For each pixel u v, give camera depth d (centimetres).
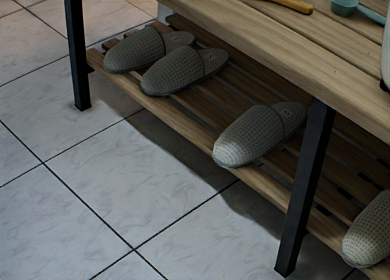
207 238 116.2
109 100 139.2
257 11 87.6
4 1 164.3
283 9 89.2
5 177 118.3
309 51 82.1
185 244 114.4
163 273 109.2
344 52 83.4
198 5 86.4
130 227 115.0
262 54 81.5
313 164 89.9
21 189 116.9
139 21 164.7
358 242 98.9
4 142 124.9
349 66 81.1
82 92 131.5
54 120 131.9
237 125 111.6
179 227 116.9
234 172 111.1
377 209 102.1
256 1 89.7
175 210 119.6
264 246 117.2
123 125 134.0
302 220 100.9
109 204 118.0
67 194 117.9
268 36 83.1
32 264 105.6
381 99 77.0
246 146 109.7
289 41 83.0
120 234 113.5
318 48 83.0
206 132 116.2
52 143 126.9
